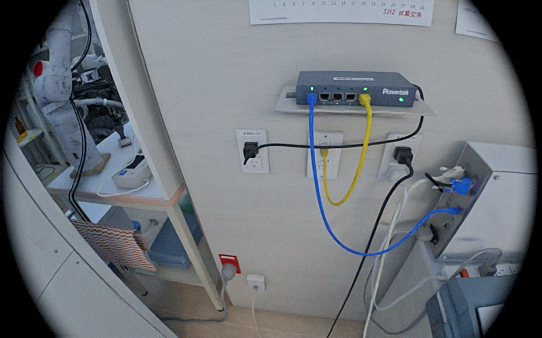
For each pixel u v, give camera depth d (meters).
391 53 0.372
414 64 0.375
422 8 0.318
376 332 0.829
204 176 0.618
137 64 0.461
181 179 0.672
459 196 0.429
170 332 0.842
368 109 0.292
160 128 0.561
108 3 0.359
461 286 0.338
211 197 0.665
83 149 0.703
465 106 0.398
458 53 0.347
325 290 0.896
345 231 0.663
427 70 0.376
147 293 1.208
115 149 0.878
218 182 0.624
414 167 0.499
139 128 0.488
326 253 0.742
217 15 0.378
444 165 0.482
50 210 0.403
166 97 0.491
